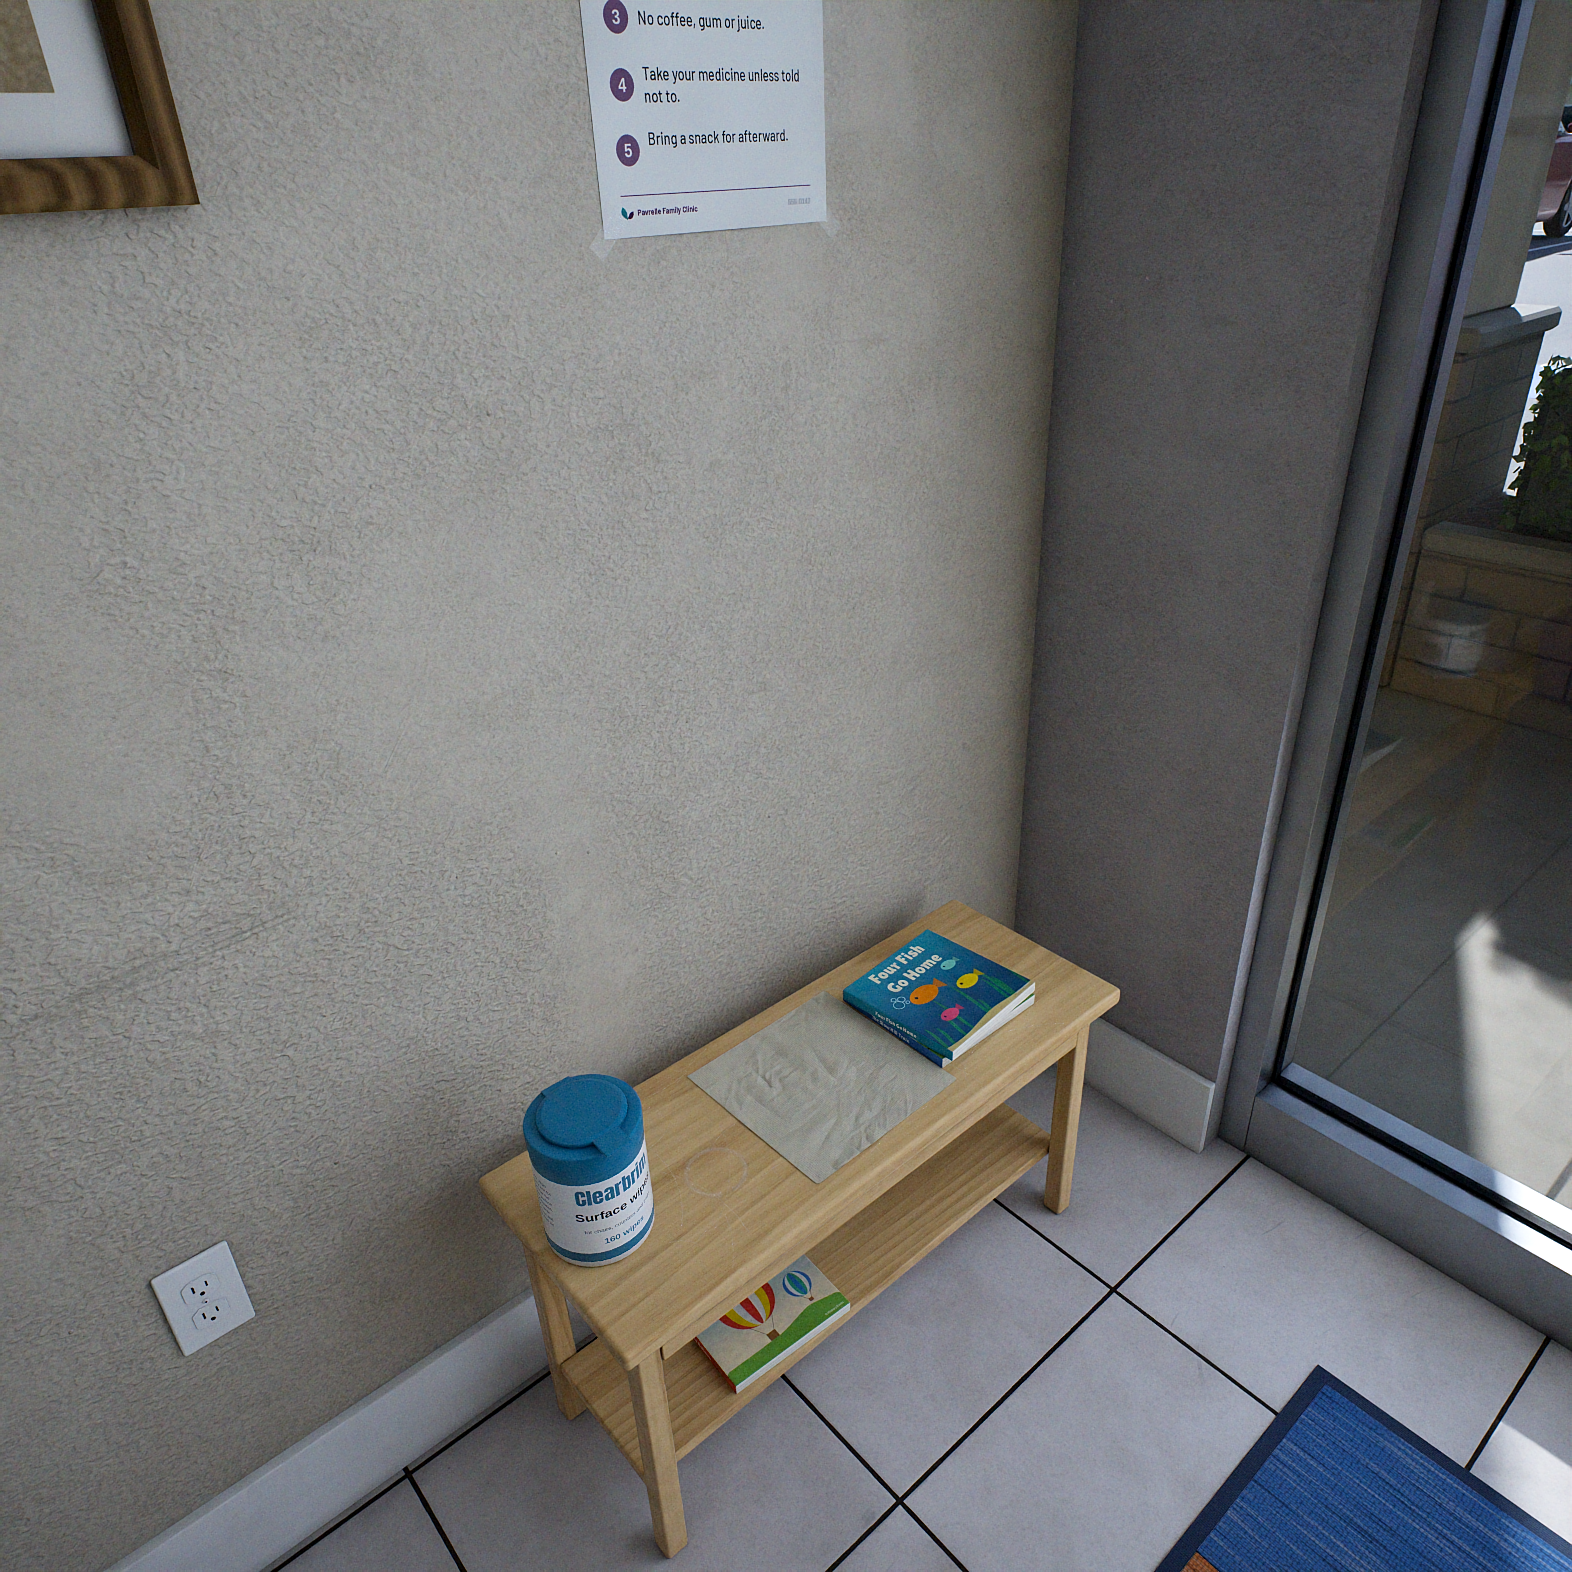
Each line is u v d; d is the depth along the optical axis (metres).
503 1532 1.342
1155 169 1.334
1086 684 1.672
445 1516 1.361
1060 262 1.469
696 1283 1.145
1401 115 1.131
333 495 0.969
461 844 1.174
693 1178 1.264
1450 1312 1.545
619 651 1.221
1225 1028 1.693
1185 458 1.430
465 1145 1.318
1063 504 1.594
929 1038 1.404
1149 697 1.595
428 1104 1.262
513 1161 1.297
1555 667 2.943
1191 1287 1.594
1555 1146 1.788
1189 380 1.391
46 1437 1.095
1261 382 1.324
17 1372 1.053
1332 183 1.196
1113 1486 1.361
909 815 1.664
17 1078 0.963
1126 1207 1.719
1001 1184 1.618
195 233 0.839
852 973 1.572
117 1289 1.091
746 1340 1.400
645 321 1.107
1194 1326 1.541
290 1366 1.261
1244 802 1.535
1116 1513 1.334
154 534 0.890
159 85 0.777
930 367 1.380
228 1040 1.078
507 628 1.123
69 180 0.763
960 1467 1.388
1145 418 1.453
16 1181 0.992
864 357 1.306
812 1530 1.331
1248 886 1.576
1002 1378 1.487
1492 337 2.875
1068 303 1.481
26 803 0.895
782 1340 1.398
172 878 0.991
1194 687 1.534
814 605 1.390
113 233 0.807
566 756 1.223
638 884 1.356
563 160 1.000
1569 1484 1.343
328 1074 1.163
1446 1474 1.353
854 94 1.175
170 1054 1.045
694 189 1.090
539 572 1.125
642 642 1.237
